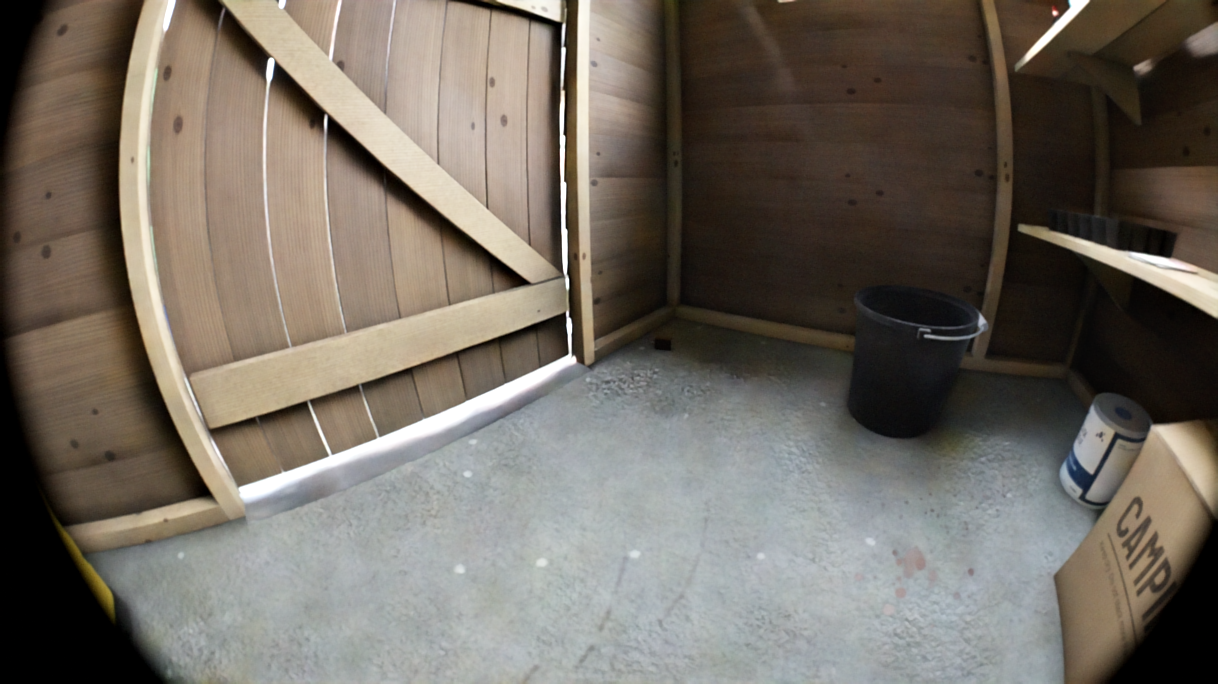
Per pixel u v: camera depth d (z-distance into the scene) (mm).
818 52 898
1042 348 580
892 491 417
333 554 271
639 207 1122
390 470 478
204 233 278
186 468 189
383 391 546
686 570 350
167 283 221
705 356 984
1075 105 438
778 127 1017
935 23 666
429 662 174
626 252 1090
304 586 197
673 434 653
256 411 327
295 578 200
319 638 137
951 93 690
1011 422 459
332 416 457
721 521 432
